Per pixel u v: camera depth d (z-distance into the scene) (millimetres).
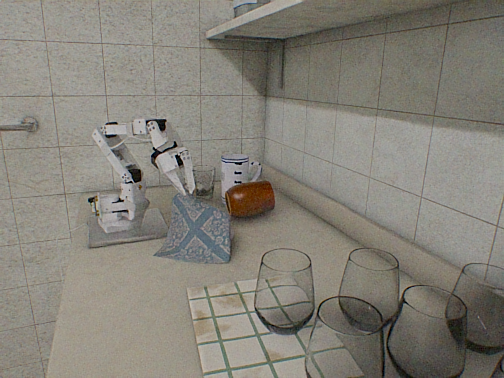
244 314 565
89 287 631
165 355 479
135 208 832
